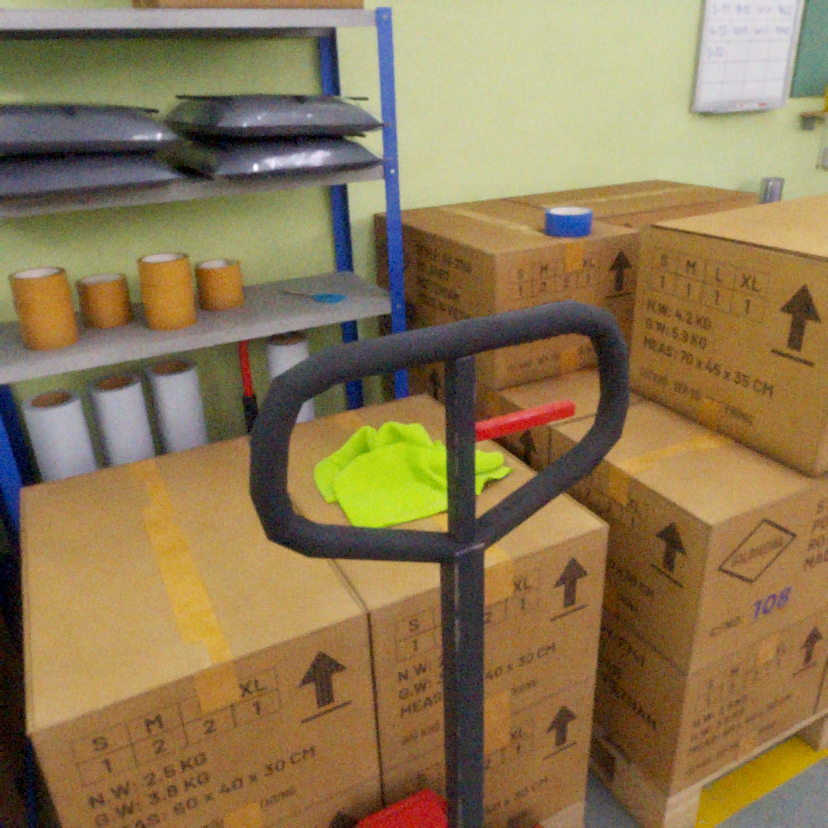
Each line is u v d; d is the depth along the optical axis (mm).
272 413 508
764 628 1288
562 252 1546
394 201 1614
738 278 1263
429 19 1868
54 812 1485
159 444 1939
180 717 874
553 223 1602
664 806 1368
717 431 1382
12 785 1310
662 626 1257
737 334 1291
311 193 1887
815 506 1222
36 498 1249
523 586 1072
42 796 1519
